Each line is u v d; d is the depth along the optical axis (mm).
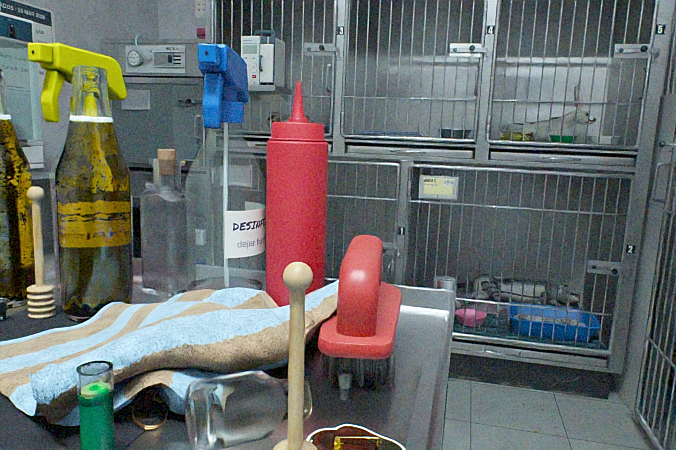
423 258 2858
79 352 361
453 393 2137
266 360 335
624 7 2345
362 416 313
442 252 2829
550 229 2684
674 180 1777
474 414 1980
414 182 2327
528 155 2009
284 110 2907
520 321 2161
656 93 1874
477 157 2049
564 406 2069
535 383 2195
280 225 448
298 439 229
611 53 2497
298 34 2824
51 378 261
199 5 2938
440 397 294
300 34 2822
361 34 2363
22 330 419
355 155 2158
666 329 1869
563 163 1990
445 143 2069
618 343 2037
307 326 352
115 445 273
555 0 2517
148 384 290
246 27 2551
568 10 2511
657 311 1808
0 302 430
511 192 2700
